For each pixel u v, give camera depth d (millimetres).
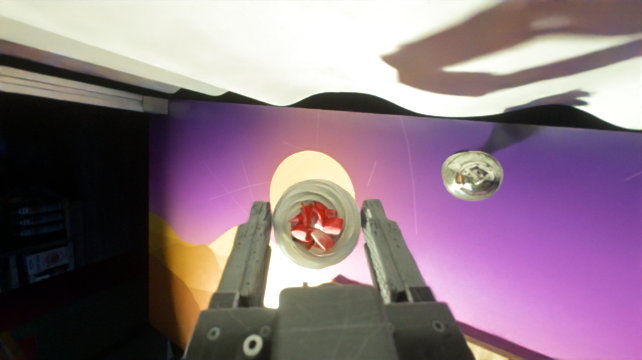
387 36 126
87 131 2249
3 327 1155
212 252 553
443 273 334
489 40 109
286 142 429
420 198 337
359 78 267
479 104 233
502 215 297
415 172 337
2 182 3181
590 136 254
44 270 2410
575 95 224
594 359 272
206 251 563
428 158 327
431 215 333
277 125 433
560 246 275
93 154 2245
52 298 1366
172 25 179
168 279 648
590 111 249
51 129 2623
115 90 503
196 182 552
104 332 1383
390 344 59
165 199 614
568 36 100
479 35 106
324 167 400
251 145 466
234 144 486
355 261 393
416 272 111
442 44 119
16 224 2246
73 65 387
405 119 335
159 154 605
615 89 195
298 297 68
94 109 2144
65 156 2534
